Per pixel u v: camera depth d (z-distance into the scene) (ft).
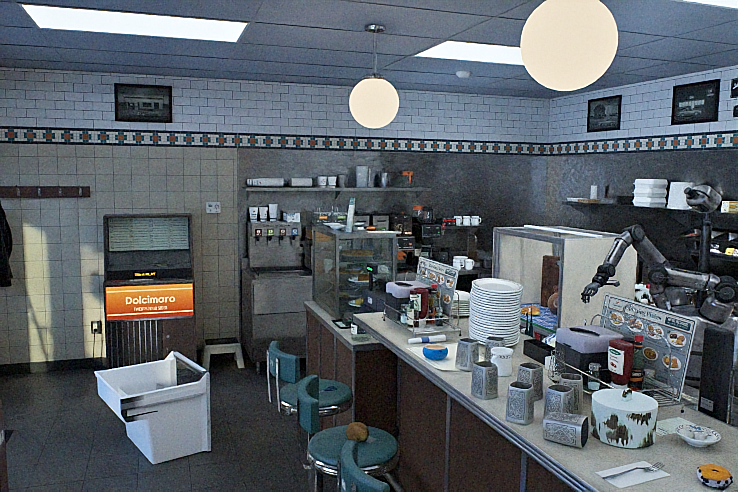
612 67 16.267
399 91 21.064
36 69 17.445
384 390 11.322
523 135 22.826
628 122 19.186
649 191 17.309
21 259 17.866
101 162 18.277
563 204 22.406
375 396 11.277
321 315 13.221
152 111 18.559
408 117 21.276
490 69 16.900
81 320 18.585
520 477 7.410
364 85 11.937
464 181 22.247
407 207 21.639
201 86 18.958
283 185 19.725
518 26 11.959
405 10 10.911
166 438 12.763
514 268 15.973
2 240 17.150
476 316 9.036
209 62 16.323
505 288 9.059
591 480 4.992
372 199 21.184
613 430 5.621
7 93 17.275
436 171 21.846
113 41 13.749
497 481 7.973
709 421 6.220
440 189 21.974
